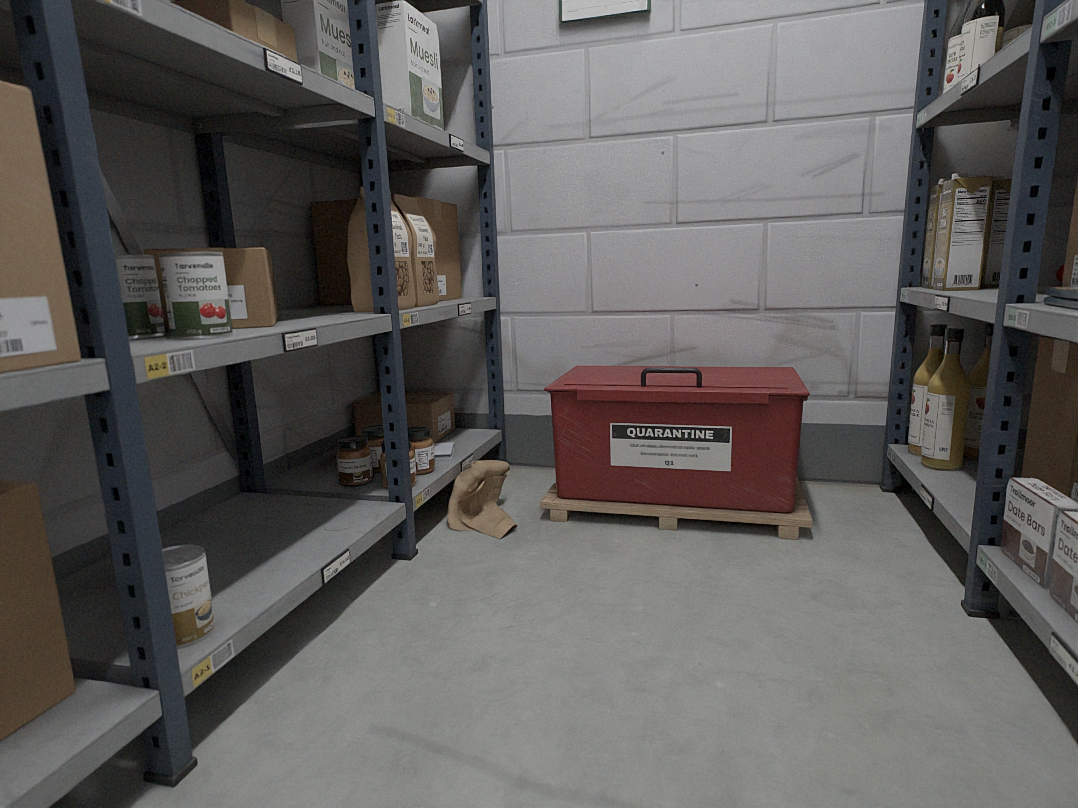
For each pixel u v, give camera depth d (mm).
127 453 721
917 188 1540
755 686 943
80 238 671
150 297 911
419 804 756
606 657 1021
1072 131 1486
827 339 1704
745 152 1665
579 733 859
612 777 785
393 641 1085
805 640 1052
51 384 640
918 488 1407
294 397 1649
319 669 1017
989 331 1484
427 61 1479
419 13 1440
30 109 622
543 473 1933
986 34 1293
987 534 1078
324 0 1277
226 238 1347
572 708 908
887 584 1222
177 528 1264
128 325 896
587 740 846
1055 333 854
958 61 1345
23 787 636
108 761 845
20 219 615
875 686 937
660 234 1759
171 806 769
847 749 820
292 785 791
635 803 747
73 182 659
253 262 1020
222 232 1342
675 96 1681
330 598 1235
